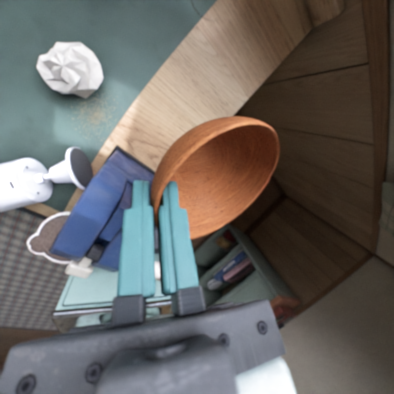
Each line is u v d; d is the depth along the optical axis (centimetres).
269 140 11.4
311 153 54.7
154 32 16.8
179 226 8.5
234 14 17.9
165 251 7.5
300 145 56.5
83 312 26.7
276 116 53.2
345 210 68.0
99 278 33.7
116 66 17.5
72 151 17.5
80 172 18.5
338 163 46.4
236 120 8.0
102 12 14.6
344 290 81.7
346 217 73.0
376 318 66.8
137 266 6.6
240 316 5.5
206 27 18.0
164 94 20.8
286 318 74.2
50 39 14.4
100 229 12.7
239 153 14.9
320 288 90.6
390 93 21.4
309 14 19.9
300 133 50.3
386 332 62.2
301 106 39.6
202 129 8.0
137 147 23.3
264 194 142.4
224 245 133.8
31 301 125.5
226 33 18.9
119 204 12.9
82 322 27.6
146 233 7.8
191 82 20.9
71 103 17.9
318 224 111.6
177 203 9.6
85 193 11.5
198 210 16.9
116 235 13.6
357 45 19.7
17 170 15.6
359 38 18.9
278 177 117.1
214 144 14.0
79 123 19.3
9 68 14.4
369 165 36.4
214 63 20.4
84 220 11.8
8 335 141.1
